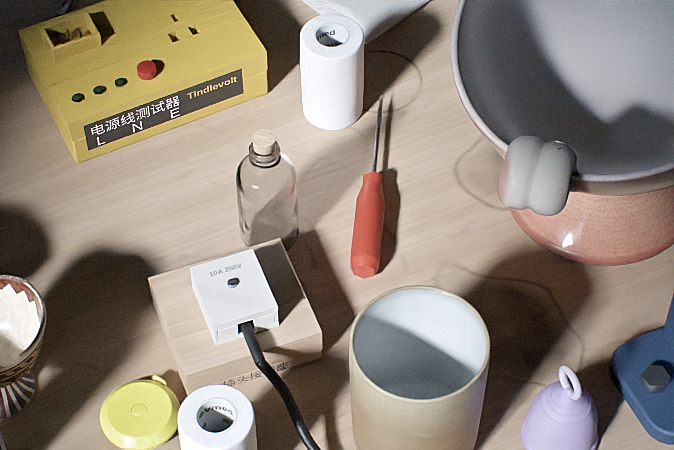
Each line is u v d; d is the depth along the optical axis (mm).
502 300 1053
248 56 1130
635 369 1003
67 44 1121
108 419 984
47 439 991
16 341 991
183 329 1005
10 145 1140
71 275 1068
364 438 949
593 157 1019
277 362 1011
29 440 991
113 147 1132
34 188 1115
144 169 1125
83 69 1123
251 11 1221
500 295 1056
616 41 1074
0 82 1177
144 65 1115
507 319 1044
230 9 1159
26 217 1099
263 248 1044
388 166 1125
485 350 911
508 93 1030
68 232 1091
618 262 1065
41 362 1026
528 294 1056
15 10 1224
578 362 1023
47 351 1031
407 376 1001
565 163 890
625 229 1062
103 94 1108
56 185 1117
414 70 1182
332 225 1093
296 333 1002
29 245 1084
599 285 1060
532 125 1026
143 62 1117
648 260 1073
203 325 1007
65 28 1141
